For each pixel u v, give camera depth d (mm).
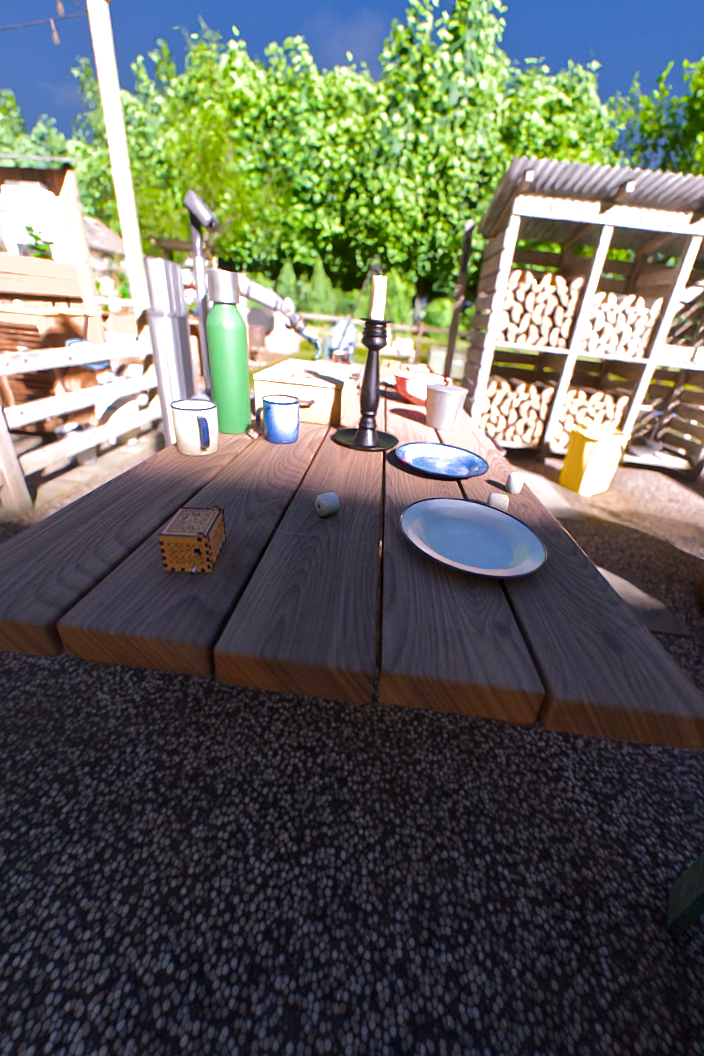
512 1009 668
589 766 1073
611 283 3560
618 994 693
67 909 728
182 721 1083
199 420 649
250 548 450
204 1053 600
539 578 449
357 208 28100
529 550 474
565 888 826
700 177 2504
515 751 1094
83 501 511
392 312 31967
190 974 672
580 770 1061
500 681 312
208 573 401
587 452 2868
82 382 2854
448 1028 644
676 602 1816
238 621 343
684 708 303
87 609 340
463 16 24705
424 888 808
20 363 1902
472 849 877
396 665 317
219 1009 640
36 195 2505
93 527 457
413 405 1324
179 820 875
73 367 2755
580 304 3098
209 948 702
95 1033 605
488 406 3515
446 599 399
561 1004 677
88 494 530
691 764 1102
